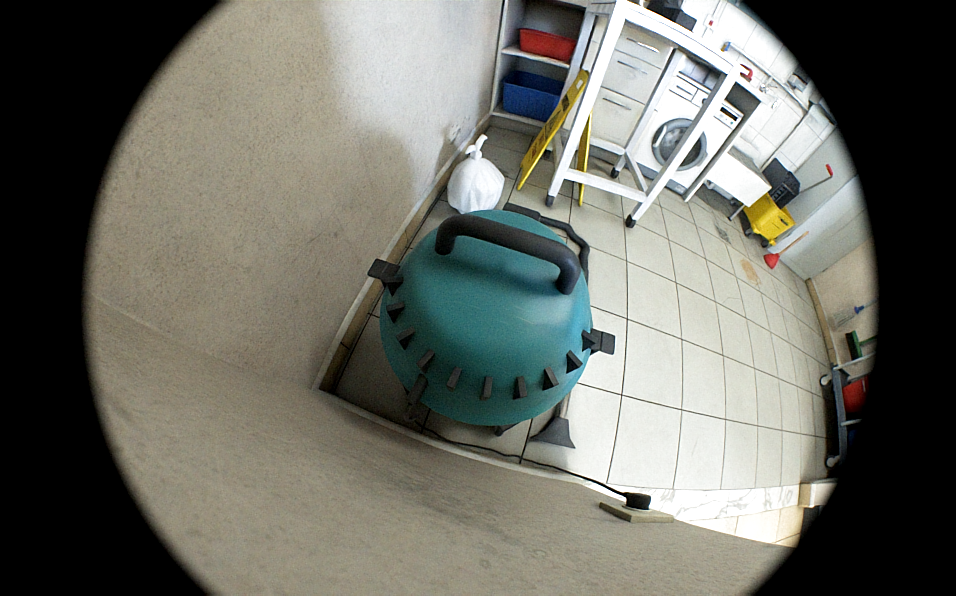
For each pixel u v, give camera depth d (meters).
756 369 0.834
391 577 0.068
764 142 1.017
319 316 0.554
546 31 1.100
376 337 0.766
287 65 0.219
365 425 0.456
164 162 0.130
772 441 0.661
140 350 0.104
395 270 0.381
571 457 0.652
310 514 0.088
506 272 0.270
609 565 0.109
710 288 1.021
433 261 0.276
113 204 0.087
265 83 0.206
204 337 0.252
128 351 0.086
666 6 0.365
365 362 0.726
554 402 0.321
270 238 0.343
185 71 0.099
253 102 0.206
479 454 0.602
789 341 0.942
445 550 0.106
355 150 0.471
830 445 0.607
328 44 0.257
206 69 0.120
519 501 0.262
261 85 0.202
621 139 1.195
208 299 0.250
